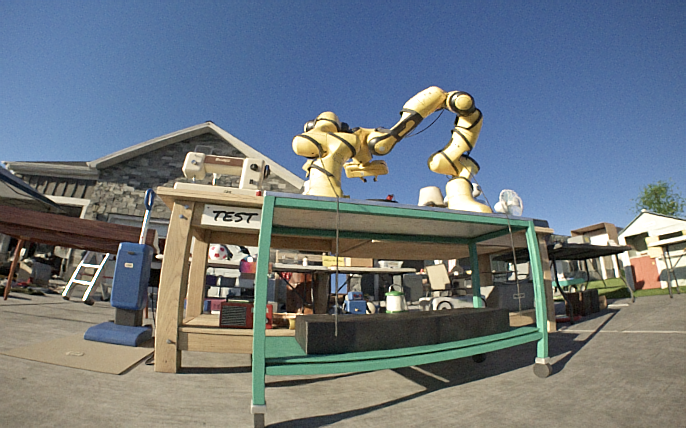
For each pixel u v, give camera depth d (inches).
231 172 51.60
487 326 30.94
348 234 42.88
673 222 101.49
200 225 41.95
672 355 22.08
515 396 23.70
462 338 29.54
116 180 282.02
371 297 385.99
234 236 65.71
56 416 13.67
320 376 37.79
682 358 20.21
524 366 34.08
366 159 47.13
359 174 50.88
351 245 58.23
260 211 45.67
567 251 79.87
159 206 290.31
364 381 35.27
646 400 14.64
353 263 135.22
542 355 28.75
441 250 61.11
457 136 41.63
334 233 42.37
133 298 50.18
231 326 40.03
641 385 17.60
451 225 38.83
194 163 47.27
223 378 33.40
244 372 37.46
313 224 38.75
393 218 35.30
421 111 39.98
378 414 23.56
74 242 61.70
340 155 37.77
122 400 20.20
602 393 18.75
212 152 334.14
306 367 22.29
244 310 41.55
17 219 50.94
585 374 25.06
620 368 23.60
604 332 44.27
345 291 205.64
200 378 32.00
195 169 47.41
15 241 232.04
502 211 75.82
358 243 54.72
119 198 276.69
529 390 24.54
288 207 28.15
